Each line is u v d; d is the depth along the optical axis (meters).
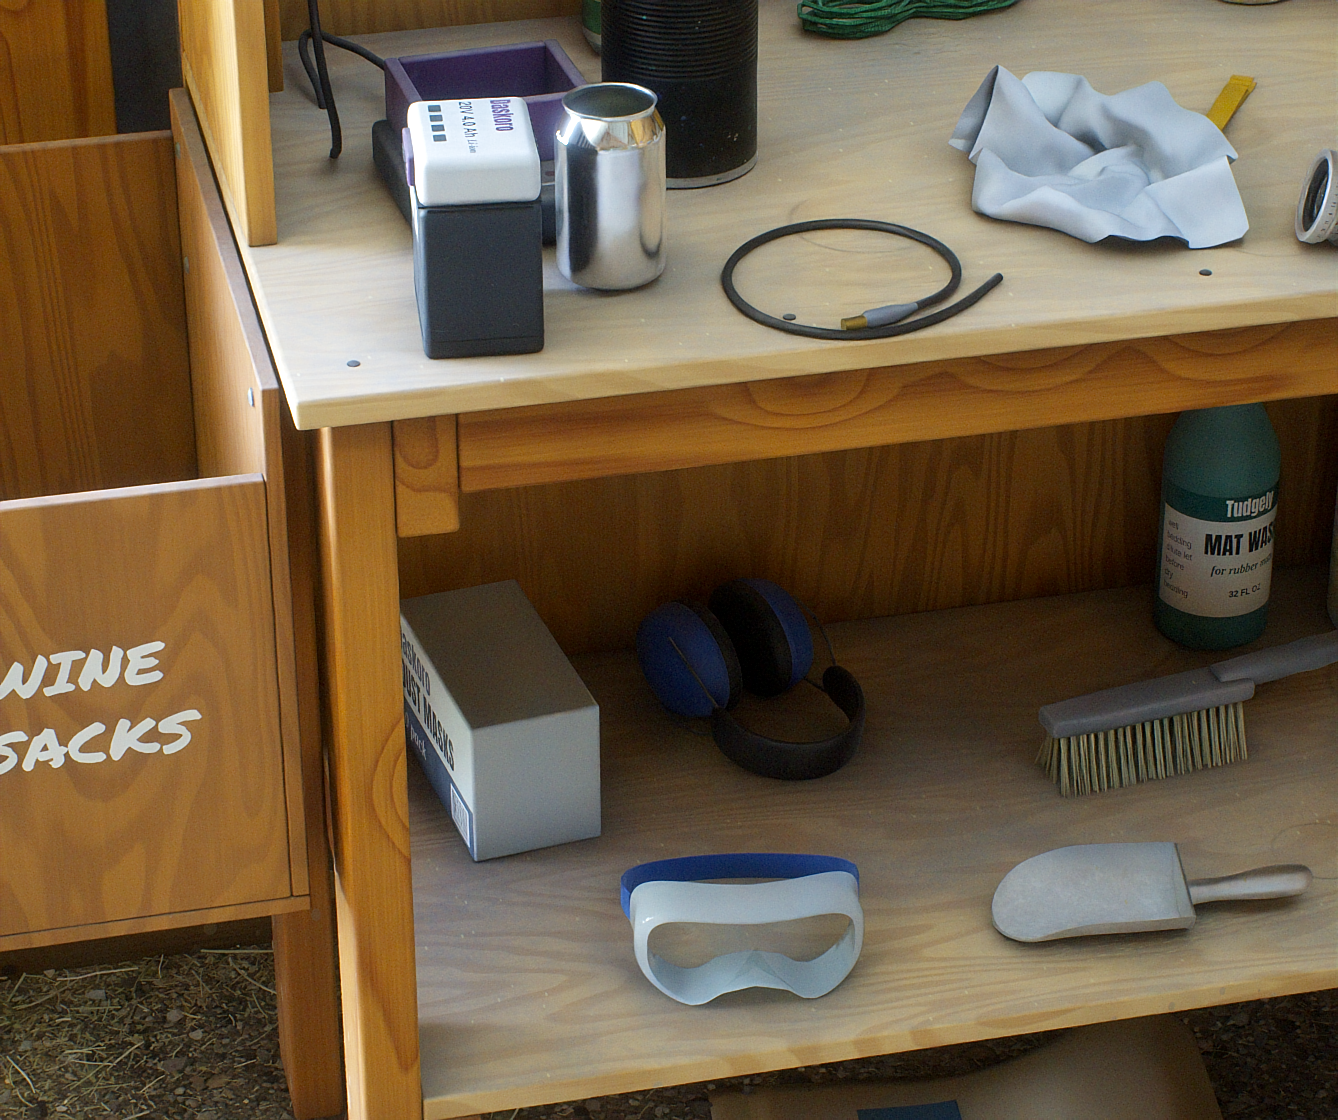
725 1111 2.978
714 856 2.648
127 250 2.638
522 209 2.158
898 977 2.557
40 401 2.679
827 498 2.905
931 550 2.950
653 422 2.237
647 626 2.824
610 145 2.219
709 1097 2.993
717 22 2.354
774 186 2.409
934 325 2.238
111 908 2.364
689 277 2.294
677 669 2.796
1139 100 2.388
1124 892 2.624
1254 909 2.625
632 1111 2.984
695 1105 2.983
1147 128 2.376
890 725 2.830
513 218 2.159
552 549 2.871
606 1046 2.492
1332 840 2.698
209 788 2.338
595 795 2.683
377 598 2.253
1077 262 2.312
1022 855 2.682
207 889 2.374
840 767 2.774
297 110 2.515
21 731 2.287
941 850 2.688
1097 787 2.748
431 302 2.179
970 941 2.593
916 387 2.267
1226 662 2.776
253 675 2.306
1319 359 2.324
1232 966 2.567
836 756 2.760
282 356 2.205
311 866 2.852
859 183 2.412
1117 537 2.985
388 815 2.330
